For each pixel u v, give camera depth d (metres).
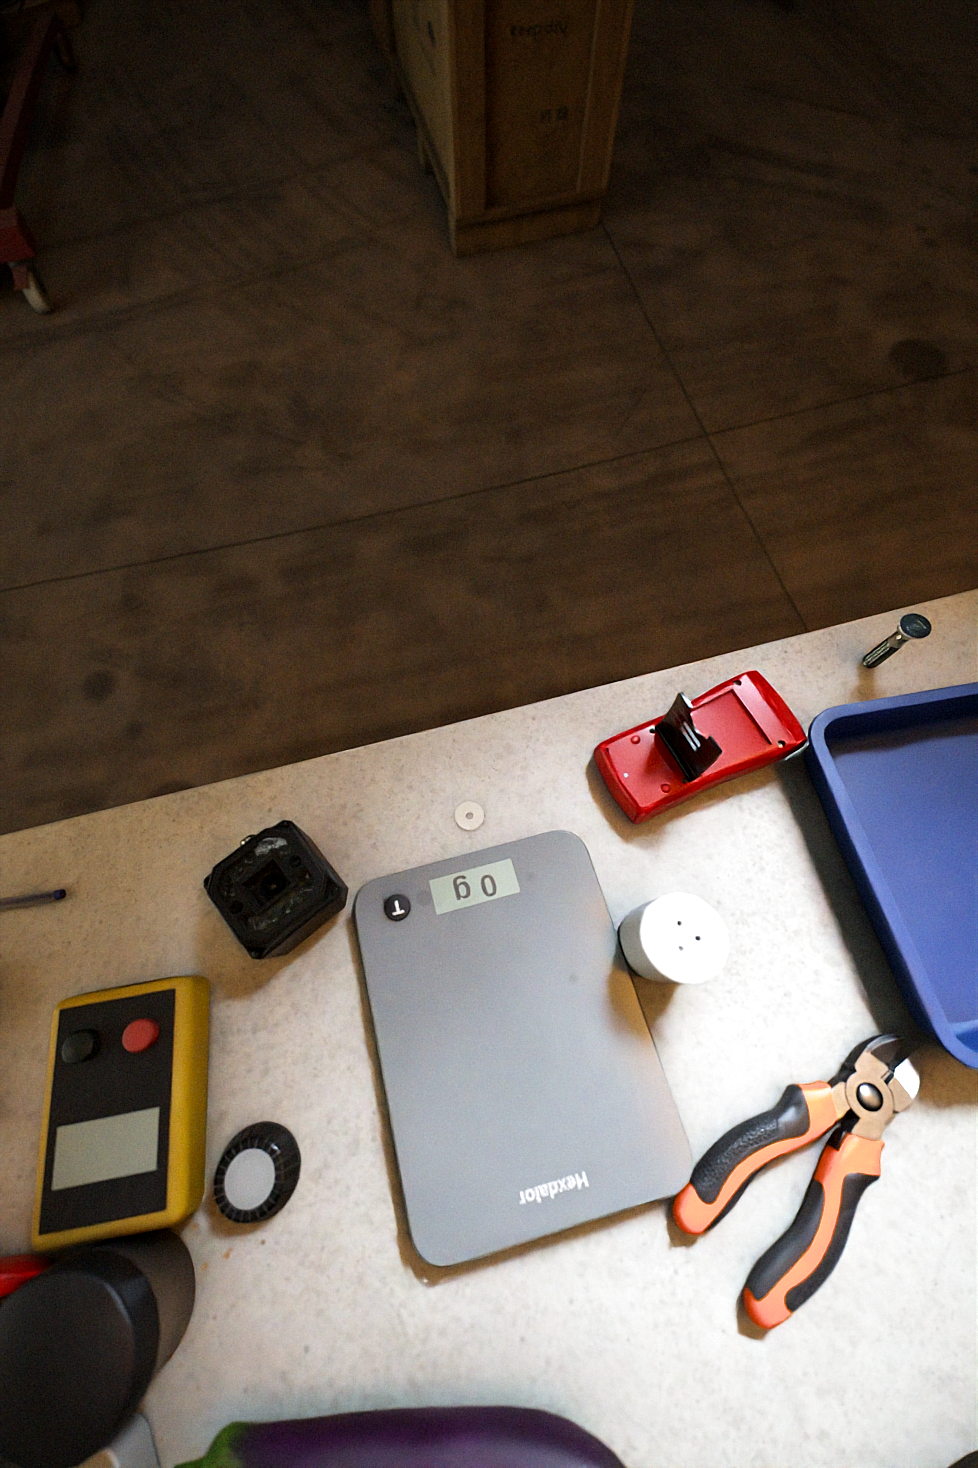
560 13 1.438
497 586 1.459
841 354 1.686
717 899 0.412
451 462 1.593
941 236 1.839
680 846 0.425
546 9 1.425
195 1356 0.336
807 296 1.766
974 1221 0.350
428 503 1.553
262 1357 0.335
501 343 1.735
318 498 1.560
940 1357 0.330
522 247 1.867
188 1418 0.327
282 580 1.475
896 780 0.435
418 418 1.647
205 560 1.498
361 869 0.423
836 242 1.840
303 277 1.839
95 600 1.461
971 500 1.509
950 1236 0.348
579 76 1.554
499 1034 0.369
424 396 1.673
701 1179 0.344
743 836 0.427
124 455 1.615
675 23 2.275
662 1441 0.321
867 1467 0.315
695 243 1.854
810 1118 0.352
